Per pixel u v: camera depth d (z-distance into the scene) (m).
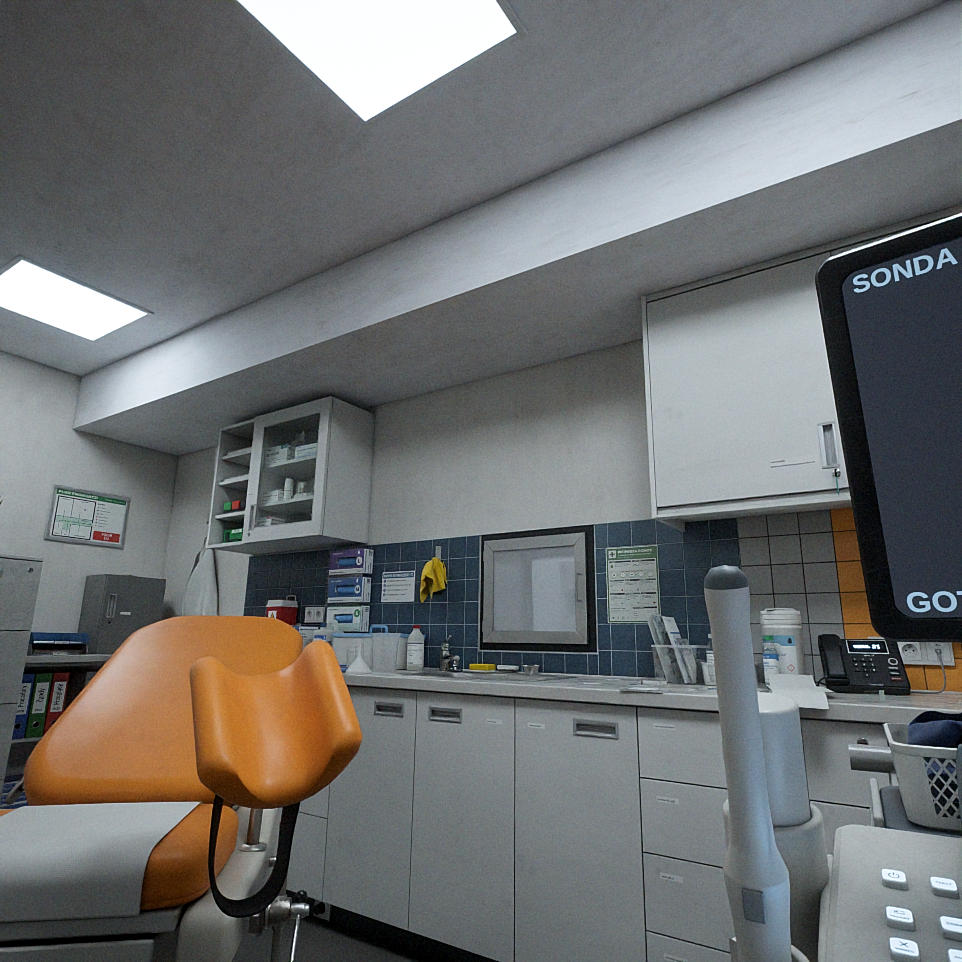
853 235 1.967
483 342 2.711
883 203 1.823
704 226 1.935
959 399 0.476
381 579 3.184
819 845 0.474
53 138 2.088
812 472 1.889
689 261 2.113
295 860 2.369
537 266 2.156
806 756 1.537
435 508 3.094
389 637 2.765
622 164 2.047
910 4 1.611
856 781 1.472
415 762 2.162
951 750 0.554
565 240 2.112
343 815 2.287
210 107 1.956
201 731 0.801
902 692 1.753
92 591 3.804
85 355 3.714
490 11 1.634
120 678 1.704
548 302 2.383
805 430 1.923
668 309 2.258
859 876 0.474
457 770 2.065
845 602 2.051
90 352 3.673
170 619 2.060
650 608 2.398
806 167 1.712
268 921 1.052
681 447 2.128
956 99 1.541
